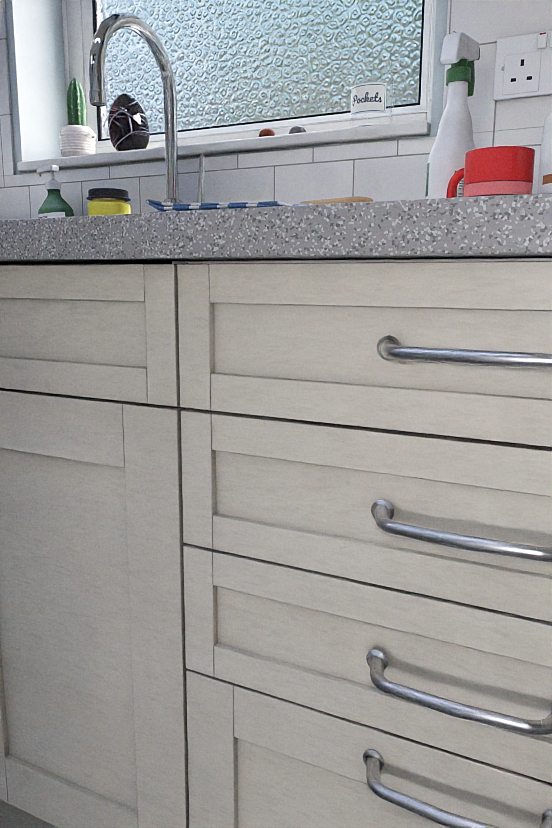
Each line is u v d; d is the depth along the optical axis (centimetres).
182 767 76.4
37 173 146.2
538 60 98.3
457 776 61.0
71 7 154.2
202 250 59.4
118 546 76.4
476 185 80.7
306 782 69.8
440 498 58.2
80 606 80.8
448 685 60.8
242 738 71.7
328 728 66.5
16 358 77.9
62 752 86.8
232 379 64.9
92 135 142.8
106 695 81.3
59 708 85.7
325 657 66.2
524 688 57.6
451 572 58.0
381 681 58.6
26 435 79.1
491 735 58.8
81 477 77.3
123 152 134.1
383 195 112.8
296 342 62.0
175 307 66.7
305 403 61.8
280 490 65.4
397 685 57.9
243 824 74.7
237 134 140.5
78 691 83.5
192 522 70.0
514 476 54.3
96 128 158.6
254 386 63.9
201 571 70.5
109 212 96.7
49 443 77.6
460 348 55.3
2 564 86.1
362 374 59.6
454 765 60.9
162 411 69.4
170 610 73.4
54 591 82.5
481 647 57.9
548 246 46.7
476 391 55.3
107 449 73.7
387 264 56.2
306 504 64.4
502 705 58.7
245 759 73.0
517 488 54.3
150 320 68.2
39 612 84.4
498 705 58.9
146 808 80.2
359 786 66.9
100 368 72.3
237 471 67.4
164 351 68.0
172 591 72.8
